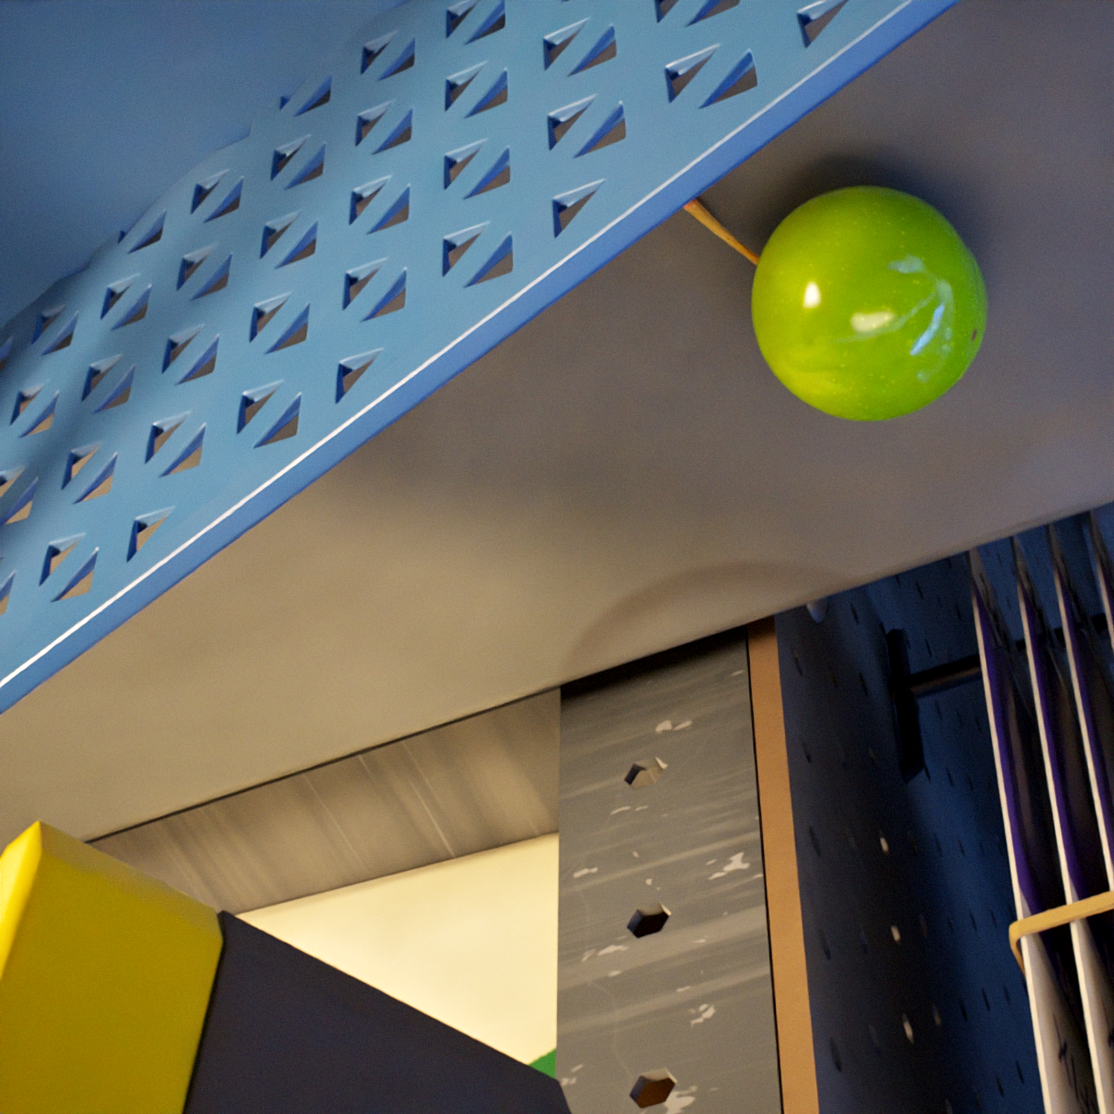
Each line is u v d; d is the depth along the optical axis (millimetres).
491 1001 521
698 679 509
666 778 491
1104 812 474
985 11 425
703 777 487
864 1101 450
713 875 466
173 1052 59
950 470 476
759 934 450
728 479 478
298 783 548
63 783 522
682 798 485
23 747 516
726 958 449
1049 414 469
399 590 493
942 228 422
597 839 486
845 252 416
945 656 741
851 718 561
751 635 513
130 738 515
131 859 560
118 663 504
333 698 508
